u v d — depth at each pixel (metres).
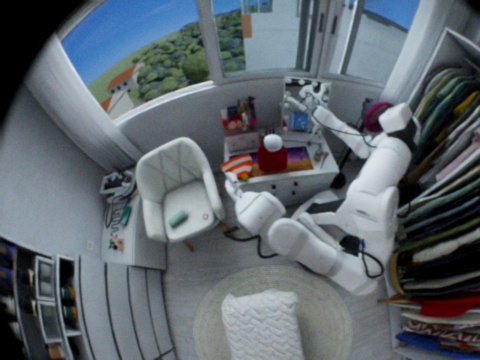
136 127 0.910
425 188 1.222
